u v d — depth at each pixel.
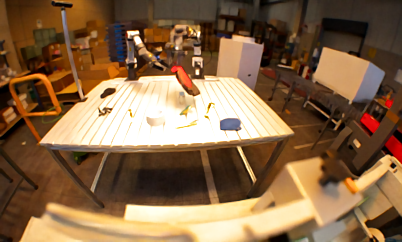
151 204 1.018
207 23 8.222
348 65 1.645
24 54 2.637
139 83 1.122
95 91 0.955
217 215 0.415
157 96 0.929
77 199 0.882
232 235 0.162
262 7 11.575
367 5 3.051
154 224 0.167
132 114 0.715
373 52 3.503
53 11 3.562
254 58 2.570
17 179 0.761
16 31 2.100
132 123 0.656
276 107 2.721
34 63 2.985
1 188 0.580
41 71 3.730
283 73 2.478
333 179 0.193
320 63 2.235
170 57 0.760
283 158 1.559
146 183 1.183
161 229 0.152
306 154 1.616
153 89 1.042
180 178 1.278
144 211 0.399
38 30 3.087
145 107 0.797
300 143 1.805
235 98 0.990
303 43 7.770
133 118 0.685
